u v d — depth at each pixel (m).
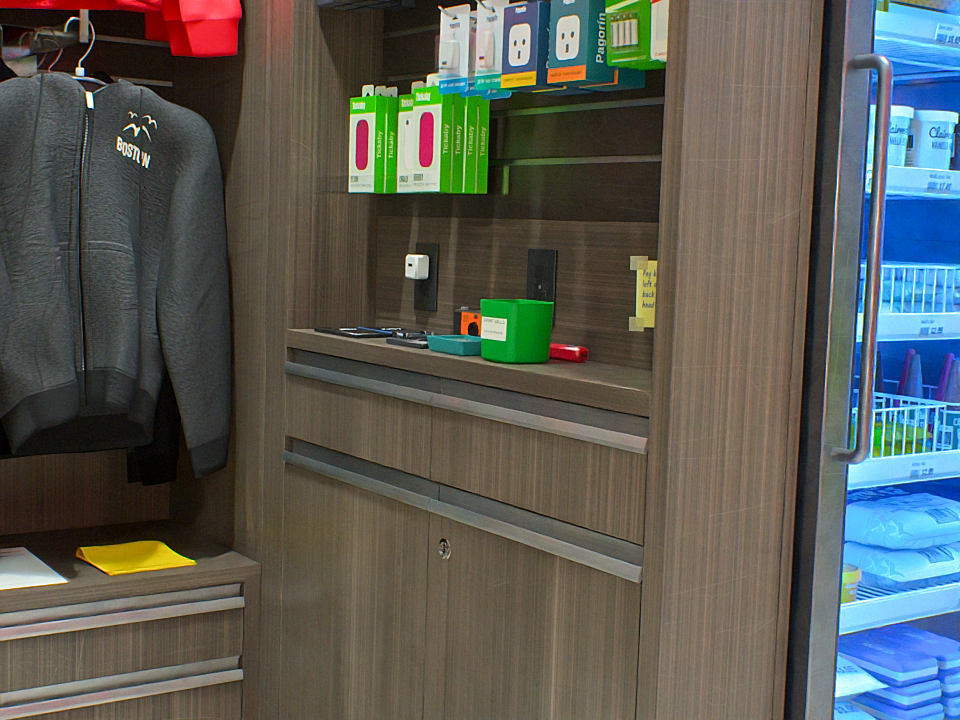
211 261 2.450
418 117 2.167
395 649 2.131
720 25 1.597
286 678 2.437
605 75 1.789
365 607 2.203
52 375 2.259
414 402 2.067
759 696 1.744
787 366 1.715
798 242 1.706
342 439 2.250
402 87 2.406
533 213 2.108
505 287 2.172
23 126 2.254
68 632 2.317
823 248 1.710
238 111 2.538
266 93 2.442
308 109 2.386
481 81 1.995
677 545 1.638
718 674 1.698
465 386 1.984
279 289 2.421
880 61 1.652
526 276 2.126
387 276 2.463
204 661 2.476
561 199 2.051
